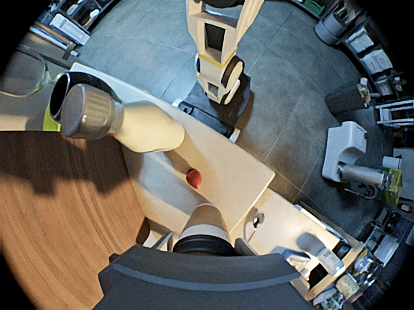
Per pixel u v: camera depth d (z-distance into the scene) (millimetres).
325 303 310
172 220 204
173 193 195
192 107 873
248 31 877
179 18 880
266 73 961
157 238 213
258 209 274
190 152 184
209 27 228
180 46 960
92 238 91
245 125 1060
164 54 983
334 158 875
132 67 1018
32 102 154
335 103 803
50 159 64
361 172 556
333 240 280
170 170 190
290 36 830
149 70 1020
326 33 607
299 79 934
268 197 268
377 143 889
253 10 125
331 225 609
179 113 176
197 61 406
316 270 974
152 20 888
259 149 1084
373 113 822
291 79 945
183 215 200
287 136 1045
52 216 55
